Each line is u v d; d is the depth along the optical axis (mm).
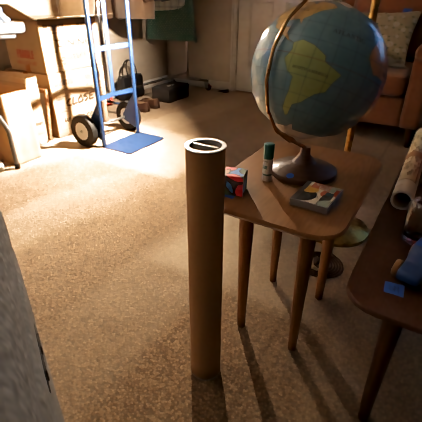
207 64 3919
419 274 660
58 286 1317
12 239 1567
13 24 1903
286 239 1560
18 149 2209
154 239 1562
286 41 779
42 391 350
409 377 1005
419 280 655
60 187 1982
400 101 2365
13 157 2152
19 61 2539
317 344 1098
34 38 2371
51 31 2395
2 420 185
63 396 959
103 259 1447
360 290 673
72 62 2582
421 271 665
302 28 766
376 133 2716
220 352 995
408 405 939
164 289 1300
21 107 2160
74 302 1249
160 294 1279
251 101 3522
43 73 2461
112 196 1893
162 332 1137
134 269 1394
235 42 3657
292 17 794
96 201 1848
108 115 3133
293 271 1382
